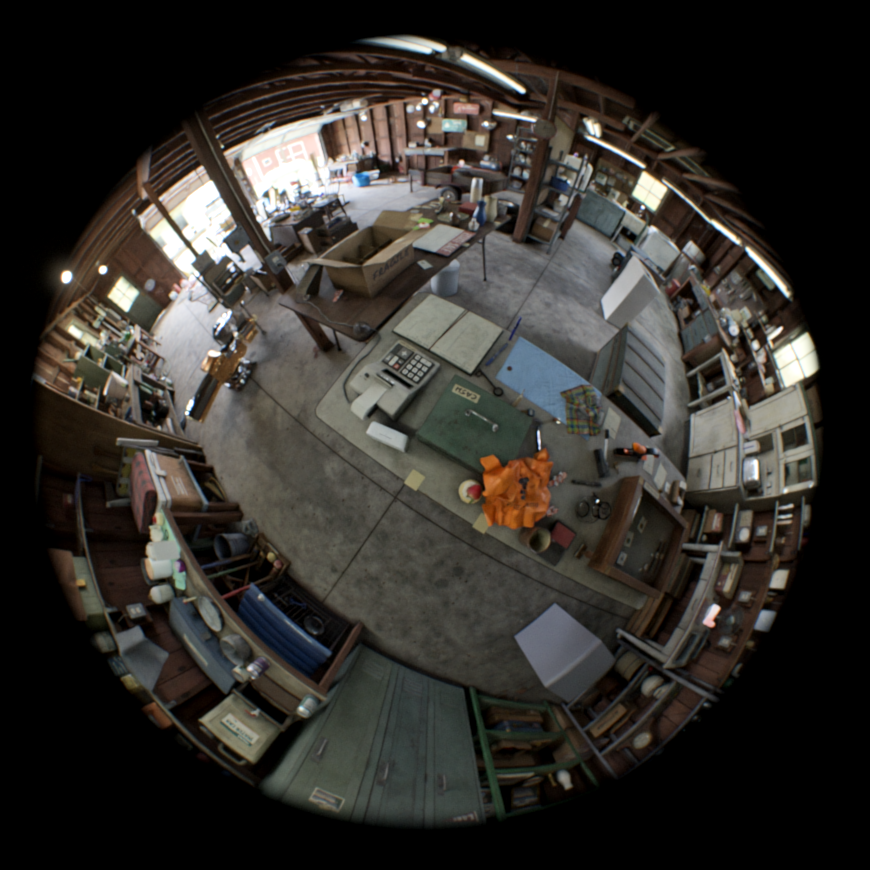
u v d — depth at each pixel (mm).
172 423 1427
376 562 1312
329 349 1728
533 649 884
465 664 1069
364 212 2530
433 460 737
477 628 1162
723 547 458
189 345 1958
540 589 1217
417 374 774
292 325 1835
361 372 740
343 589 1258
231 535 1206
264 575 1261
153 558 392
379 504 1412
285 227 1911
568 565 623
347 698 551
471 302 1823
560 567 624
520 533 651
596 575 600
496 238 2172
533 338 1714
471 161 2706
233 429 1576
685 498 1268
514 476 594
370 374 736
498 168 2483
